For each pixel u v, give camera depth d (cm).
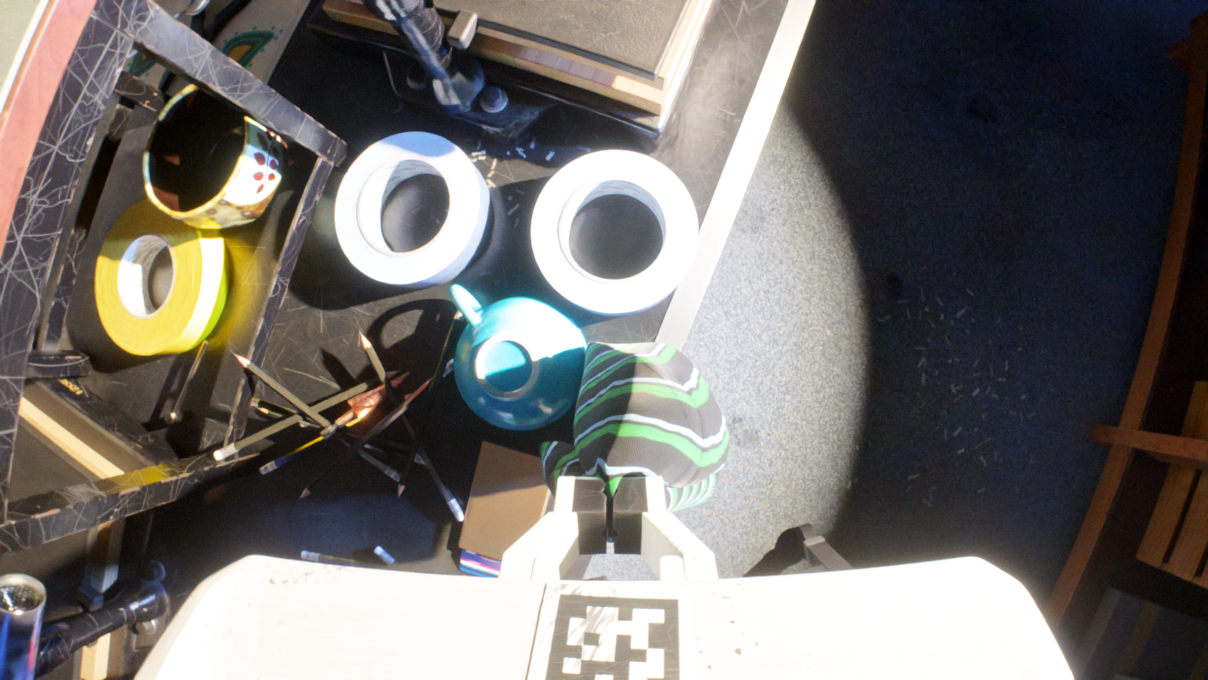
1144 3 95.7
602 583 11.6
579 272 40.0
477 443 44.3
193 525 45.6
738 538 100.8
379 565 43.6
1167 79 95.6
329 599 10.8
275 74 45.2
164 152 38.6
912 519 99.2
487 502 43.5
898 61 99.1
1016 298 98.1
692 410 18.8
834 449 100.0
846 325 99.9
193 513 45.6
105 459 41.4
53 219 19.5
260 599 10.7
